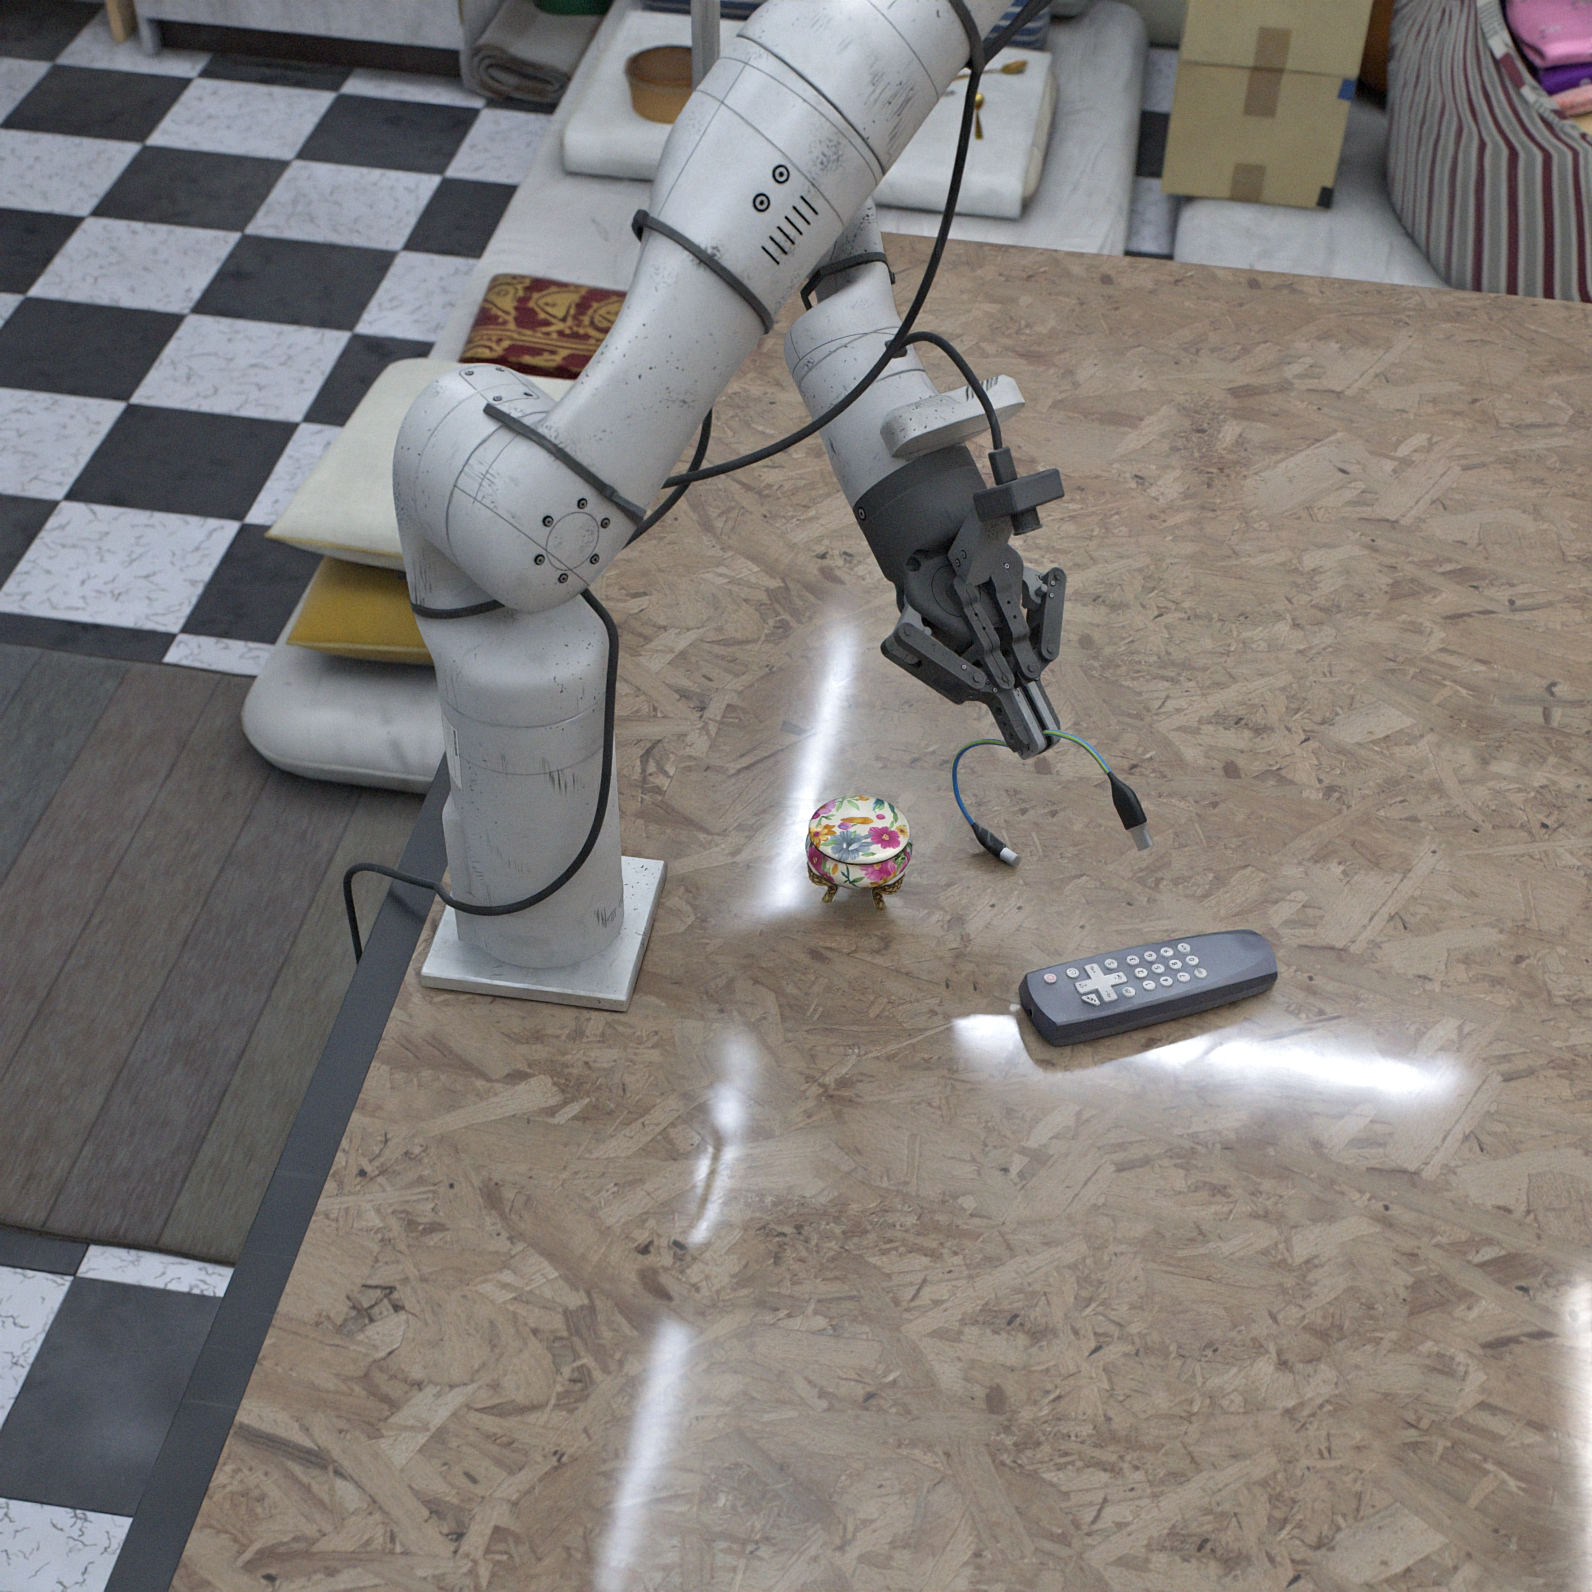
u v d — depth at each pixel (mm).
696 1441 1101
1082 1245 1189
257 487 3011
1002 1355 1140
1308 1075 1275
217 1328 1138
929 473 1254
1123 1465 1100
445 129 3698
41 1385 2064
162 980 2399
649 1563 1055
